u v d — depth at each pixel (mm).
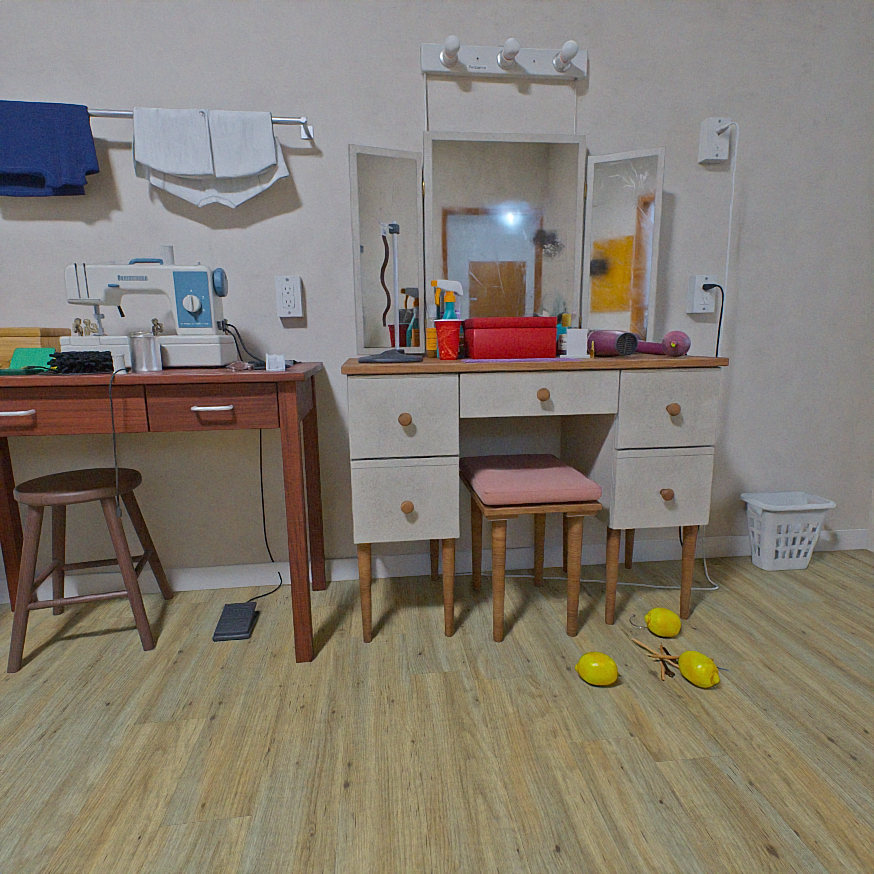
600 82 1699
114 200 1603
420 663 1409
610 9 1665
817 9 1736
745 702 1252
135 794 1024
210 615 1670
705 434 1471
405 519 1417
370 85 1625
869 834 930
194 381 1235
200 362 1409
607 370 1406
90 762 1103
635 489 1477
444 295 1659
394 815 968
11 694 1319
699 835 926
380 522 1410
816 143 1813
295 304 1675
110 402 1207
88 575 1787
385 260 1404
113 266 1381
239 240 1661
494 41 1643
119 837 938
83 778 1064
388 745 1131
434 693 1292
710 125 1722
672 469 1479
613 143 1737
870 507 2092
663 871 866
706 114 1755
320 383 1768
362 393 1343
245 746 1136
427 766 1075
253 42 1571
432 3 1605
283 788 1030
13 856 911
